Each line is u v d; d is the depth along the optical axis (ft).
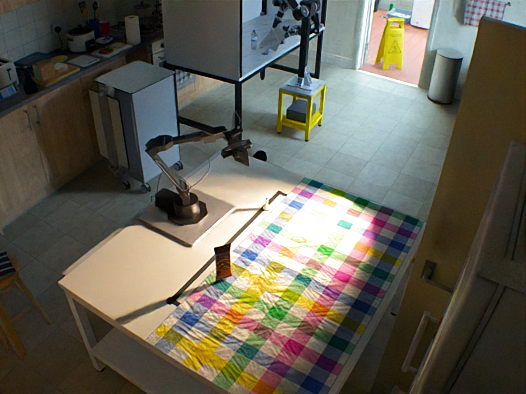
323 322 6.400
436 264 5.723
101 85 11.165
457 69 16.217
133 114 10.961
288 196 8.558
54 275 10.004
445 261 5.624
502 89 4.226
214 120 15.501
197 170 9.140
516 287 2.395
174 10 11.935
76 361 8.356
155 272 7.033
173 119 12.229
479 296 2.556
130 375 7.372
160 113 11.727
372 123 15.667
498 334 2.618
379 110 16.431
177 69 13.052
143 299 6.618
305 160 13.787
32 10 11.400
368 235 7.800
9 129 10.134
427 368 3.142
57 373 8.120
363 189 12.772
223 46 11.790
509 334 2.575
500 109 4.336
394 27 18.611
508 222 2.881
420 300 6.167
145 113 11.280
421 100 17.239
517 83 4.112
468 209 5.094
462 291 2.694
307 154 14.040
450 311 3.309
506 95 4.232
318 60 16.443
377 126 15.520
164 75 11.354
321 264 7.260
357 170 13.470
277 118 15.709
